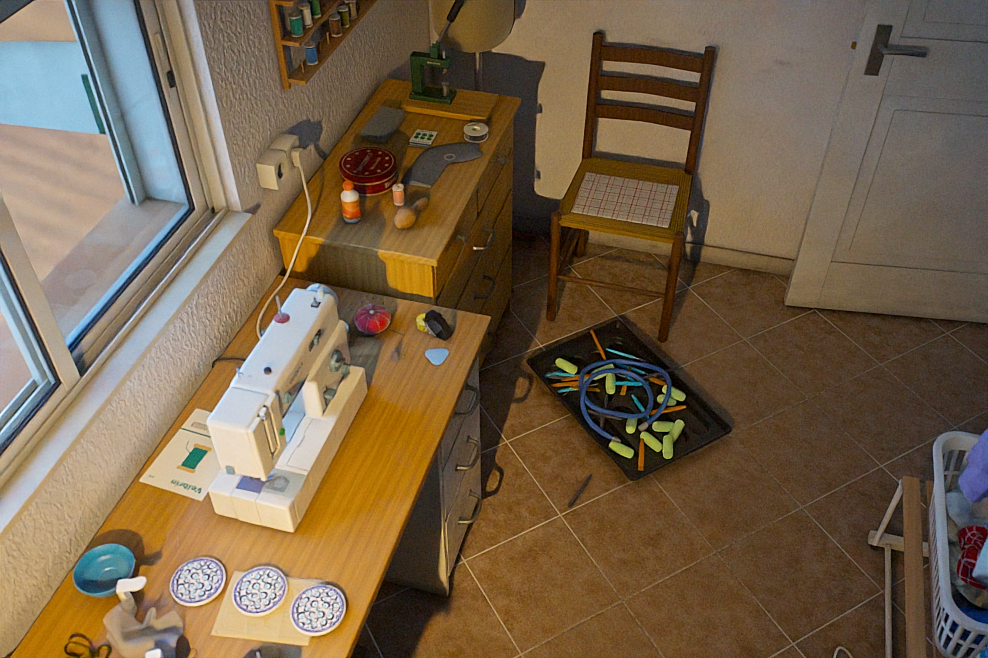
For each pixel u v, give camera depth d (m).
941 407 3.090
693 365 3.232
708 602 2.583
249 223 2.237
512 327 3.372
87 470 1.855
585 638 2.507
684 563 2.671
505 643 2.498
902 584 2.621
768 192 3.368
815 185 3.300
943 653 2.091
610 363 3.200
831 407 3.092
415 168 2.575
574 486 2.864
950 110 2.850
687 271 3.592
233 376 2.176
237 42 2.094
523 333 3.350
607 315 3.416
